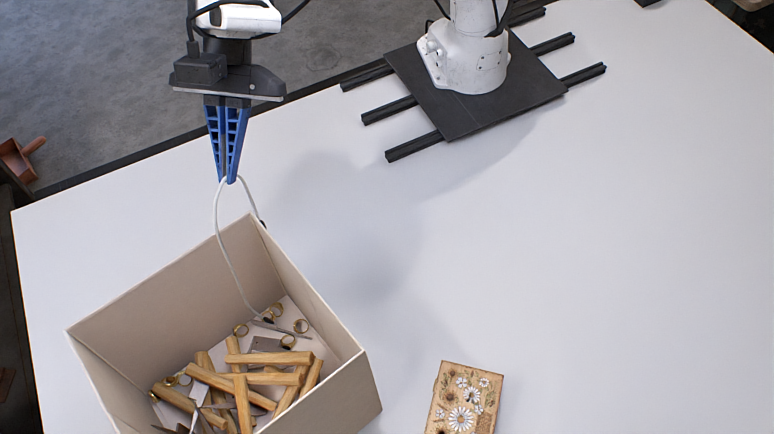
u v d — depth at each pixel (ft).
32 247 3.695
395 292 3.395
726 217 3.556
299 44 8.436
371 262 3.512
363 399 2.686
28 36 8.889
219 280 2.887
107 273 3.562
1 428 4.938
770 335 3.134
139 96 8.021
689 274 3.360
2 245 5.987
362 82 4.318
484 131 4.032
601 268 3.411
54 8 9.244
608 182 3.745
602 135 3.961
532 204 3.682
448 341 3.215
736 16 5.028
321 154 3.993
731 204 3.606
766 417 2.901
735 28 4.485
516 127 4.038
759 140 3.871
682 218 3.569
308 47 8.390
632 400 2.987
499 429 2.944
